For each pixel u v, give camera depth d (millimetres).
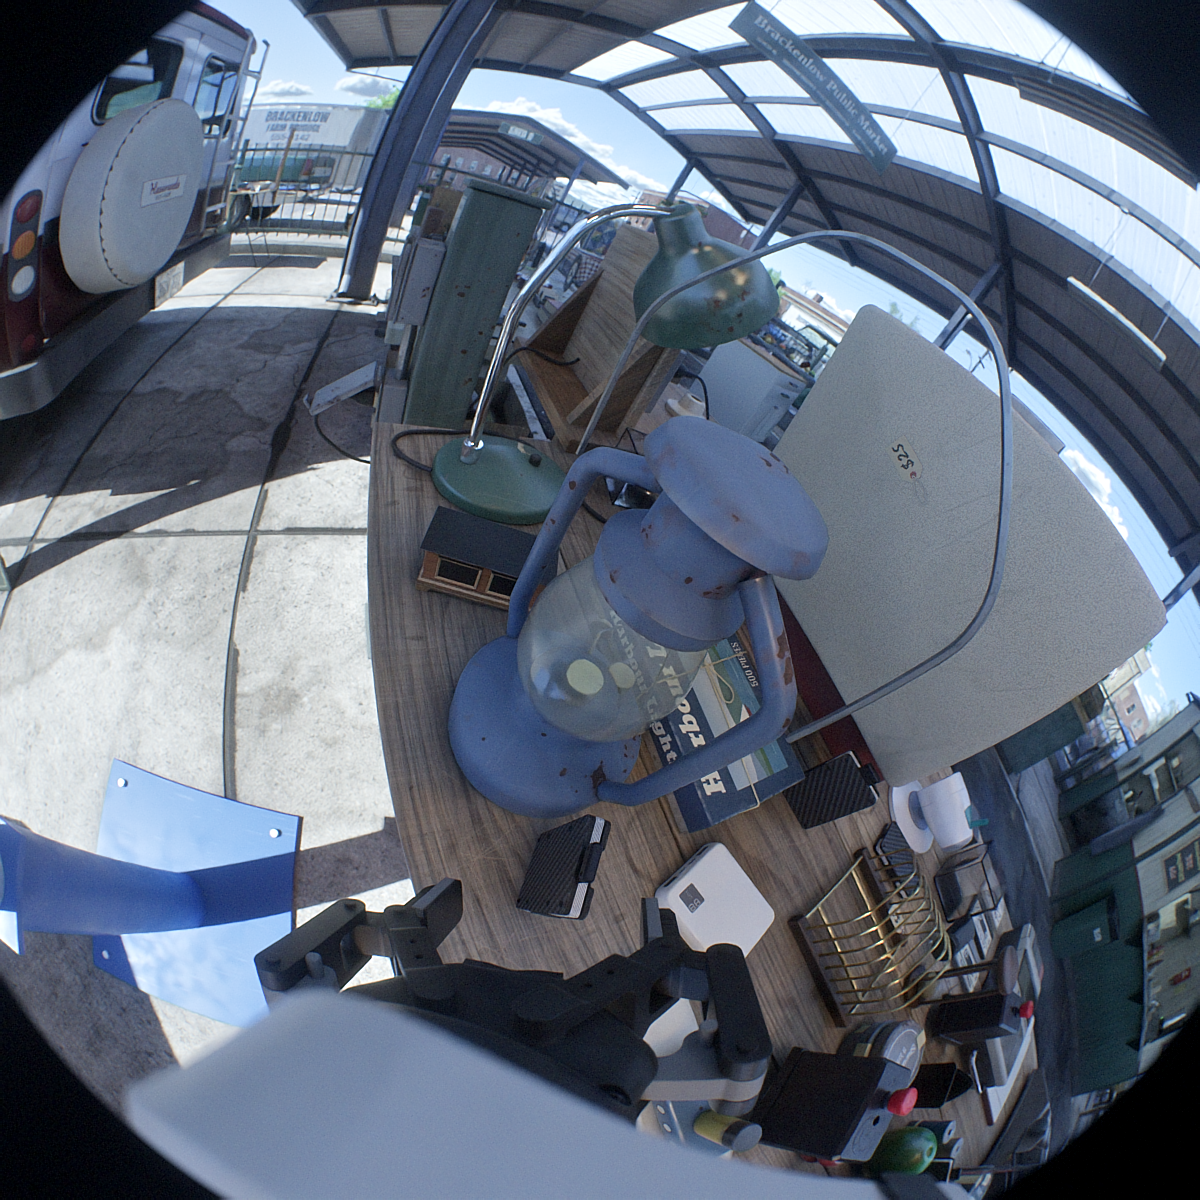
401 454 410
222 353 1392
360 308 2275
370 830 746
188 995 265
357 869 677
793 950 254
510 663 268
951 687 251
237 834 569
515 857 236
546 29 2820
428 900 127
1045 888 1682
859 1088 105
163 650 684
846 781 307
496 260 428
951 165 2440
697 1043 63
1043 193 1486
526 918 211
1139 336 1090
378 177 1610
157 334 1219
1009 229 2607
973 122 1356
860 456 304
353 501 1280
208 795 577
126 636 627
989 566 218
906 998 232
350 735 856
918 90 1525
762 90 3537
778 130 4607
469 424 1611
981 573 224
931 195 3423
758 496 119
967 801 354
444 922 130
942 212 3582
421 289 433
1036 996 195
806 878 308
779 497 123
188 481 966
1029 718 190
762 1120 119
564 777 238
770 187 7303
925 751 270
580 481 206
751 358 3052
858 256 7631
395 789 229
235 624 848
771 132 4723
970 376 202
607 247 3879
